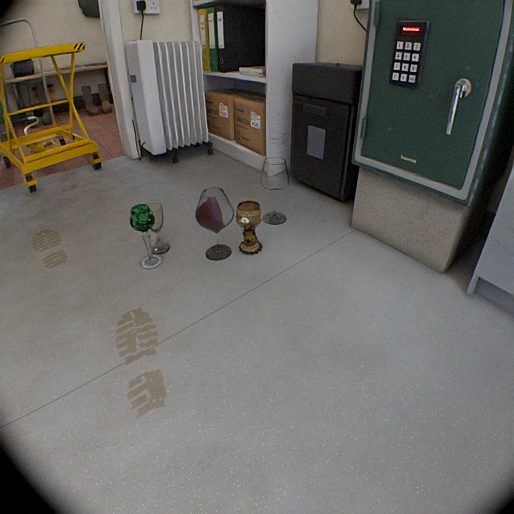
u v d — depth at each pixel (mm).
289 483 474
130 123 1726
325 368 665
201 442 527
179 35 1724
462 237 951
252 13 1586
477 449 504
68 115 3098
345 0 1271
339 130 1194
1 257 966
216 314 792
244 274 930
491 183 891
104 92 3118
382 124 918
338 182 1282
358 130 989
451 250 903
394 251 1045
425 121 812
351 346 714
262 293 861
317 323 773
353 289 881
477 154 729
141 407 576
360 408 587
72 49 1319
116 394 595
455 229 864
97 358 664
